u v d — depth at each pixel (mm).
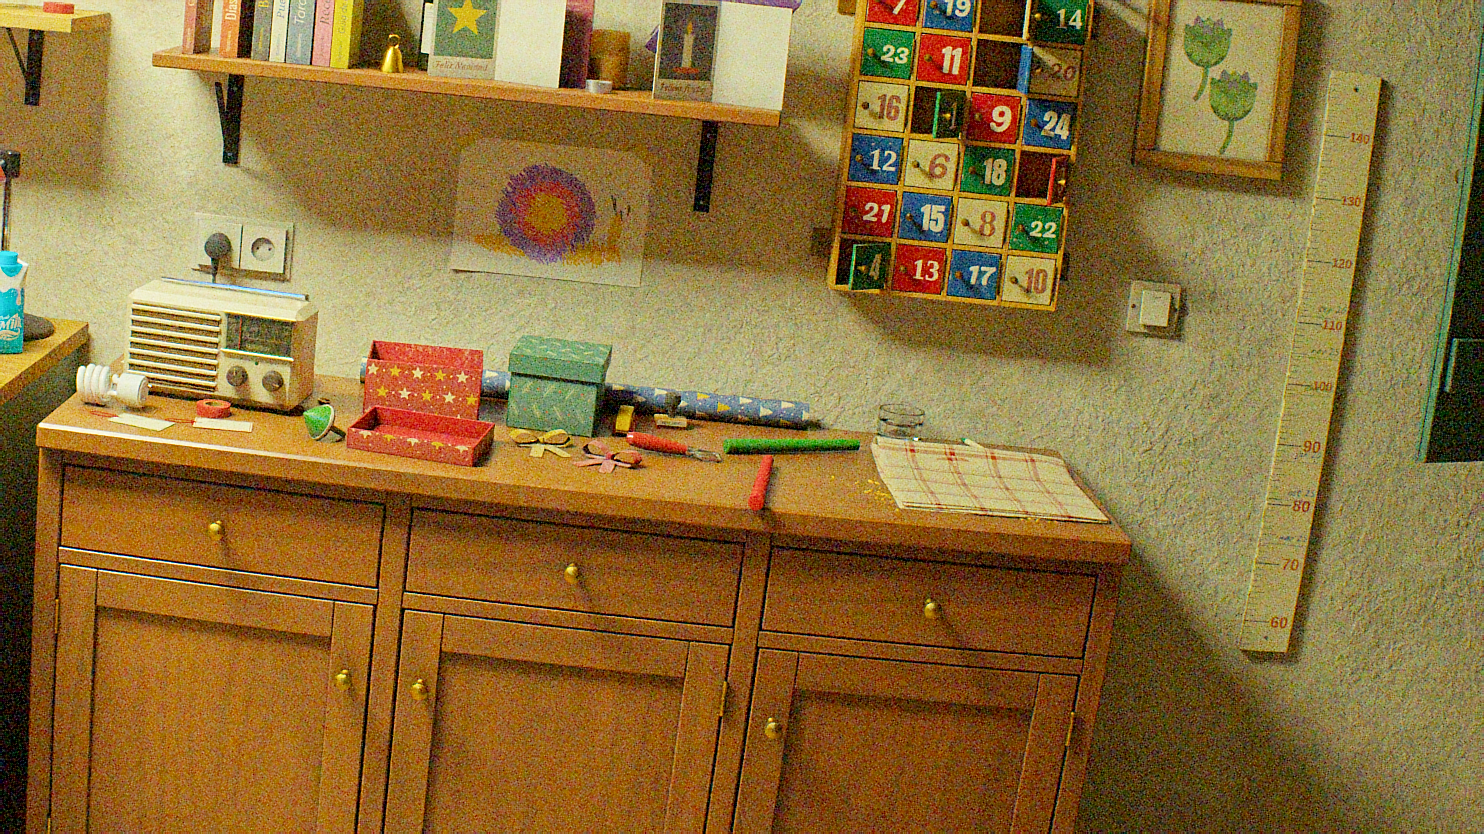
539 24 2792
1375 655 2910
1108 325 2894
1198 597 2930
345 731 2615
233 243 3006
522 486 2526
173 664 2636
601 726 2584
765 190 2925
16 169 2901
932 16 2798
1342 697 2924
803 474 2671
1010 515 2525
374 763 2616
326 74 2770
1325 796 2947
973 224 2829
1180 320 2881
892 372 2938
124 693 2649
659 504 2510
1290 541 2891
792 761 2562
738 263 2942
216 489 2590
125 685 2648
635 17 2913
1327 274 2836
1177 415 2899
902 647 2520
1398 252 2832
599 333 2977
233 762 2645
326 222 3000
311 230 3004
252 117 2992
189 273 3033
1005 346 2915
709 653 2548
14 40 2888
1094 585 2485
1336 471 2883
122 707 2652
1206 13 2803
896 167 2831
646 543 2539
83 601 2631
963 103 2807
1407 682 2910
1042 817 2529
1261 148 2818
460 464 2578
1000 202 2821
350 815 2630
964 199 2826
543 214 2963
